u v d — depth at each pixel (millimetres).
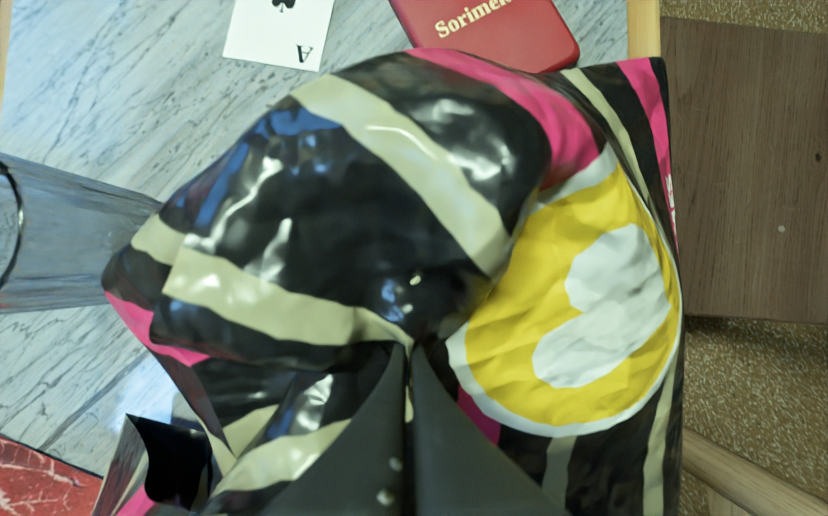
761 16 960
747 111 507
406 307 126
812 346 893
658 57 230
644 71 223
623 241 135
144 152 249
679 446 218
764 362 898
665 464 210
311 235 113
